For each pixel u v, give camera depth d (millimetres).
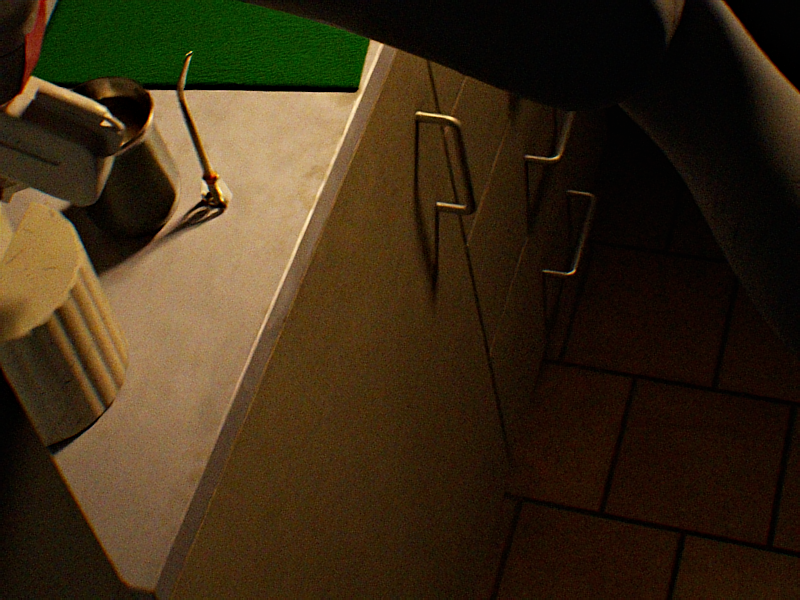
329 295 1346
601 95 776
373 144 1407
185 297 1249
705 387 2162
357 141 1365
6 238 1198
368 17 801
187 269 1267
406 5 789
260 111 1368
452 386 1731
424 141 1542
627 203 2386
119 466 1157
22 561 855
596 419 2155
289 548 1325
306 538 1360
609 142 2469
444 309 1670
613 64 766
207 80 1397
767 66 831
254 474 1236
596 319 2260
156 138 1259
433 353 1650
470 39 783
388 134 1441
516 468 2126
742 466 2077
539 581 2017
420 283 1581
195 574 1154
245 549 1236
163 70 1414
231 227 1288
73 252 1134
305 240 1279
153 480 1145
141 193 1258
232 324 1225
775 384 2148
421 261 1576
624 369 2200
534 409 2180
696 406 2145
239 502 1215
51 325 1105
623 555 2022
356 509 1475
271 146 1340
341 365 1393
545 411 2176
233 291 1246
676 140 846
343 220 1357
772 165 814
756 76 827
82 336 1137
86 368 1154
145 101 1256
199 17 1453
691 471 2083
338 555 1443
